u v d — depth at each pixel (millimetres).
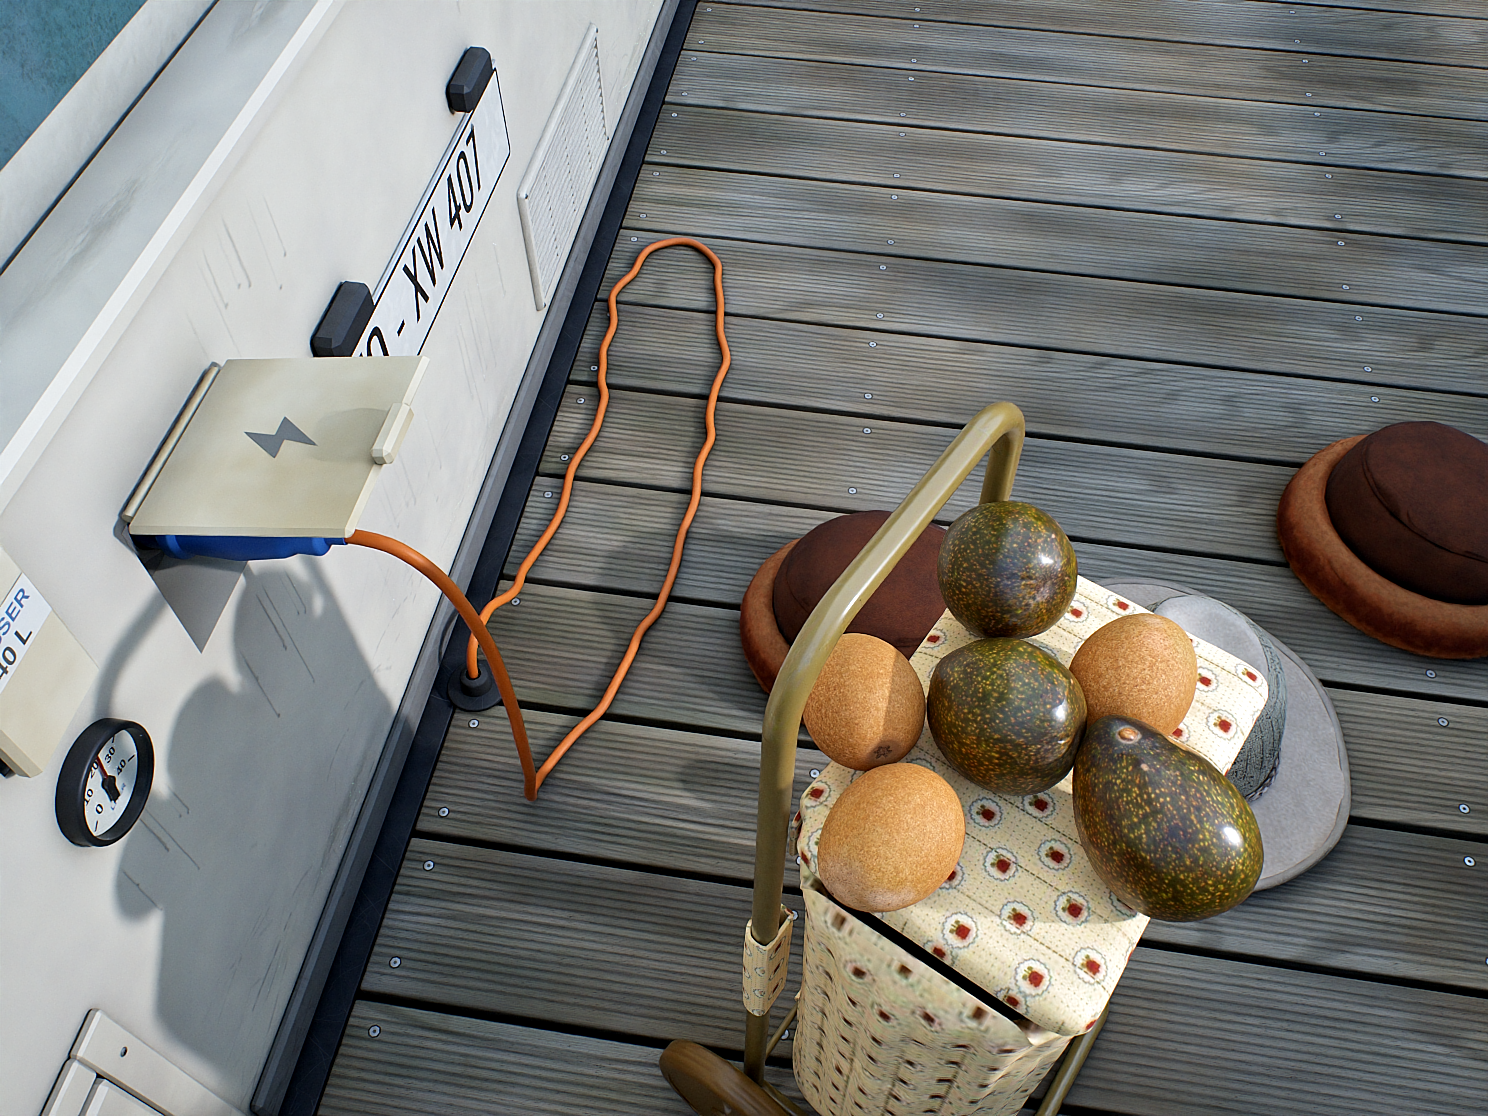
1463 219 1667
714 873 1102
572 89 1417
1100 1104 985
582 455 1393
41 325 625
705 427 1430
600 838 1121
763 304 1557
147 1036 768
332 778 1003
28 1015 647
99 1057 704
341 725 1007
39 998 654
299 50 790
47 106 674
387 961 1052
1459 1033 1020
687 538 1331
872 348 1510
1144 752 539
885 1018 603
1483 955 1060
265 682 865
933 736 592
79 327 625
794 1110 948
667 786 1153
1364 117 1809
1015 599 598
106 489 657
